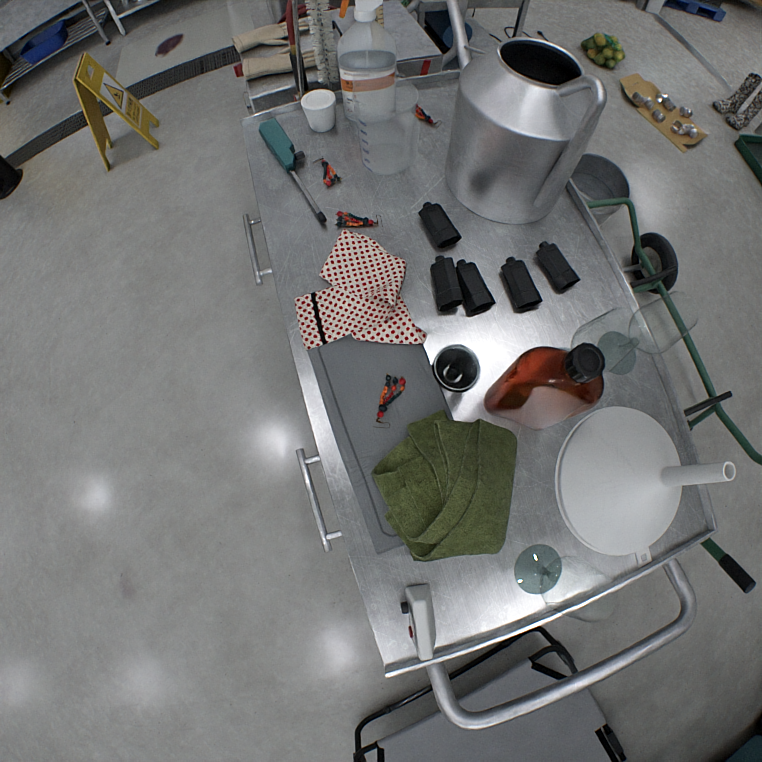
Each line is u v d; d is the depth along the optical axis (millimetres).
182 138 1752
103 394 1463
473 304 533
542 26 1951
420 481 464
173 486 1381
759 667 1133
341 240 565
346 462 509
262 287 1539
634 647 443
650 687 1168
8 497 1375
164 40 2023
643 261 1356
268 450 1404
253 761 1151
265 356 1477
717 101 1778
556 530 487
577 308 551
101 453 1412
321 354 540
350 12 927
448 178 585
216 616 1280
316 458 583
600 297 554
